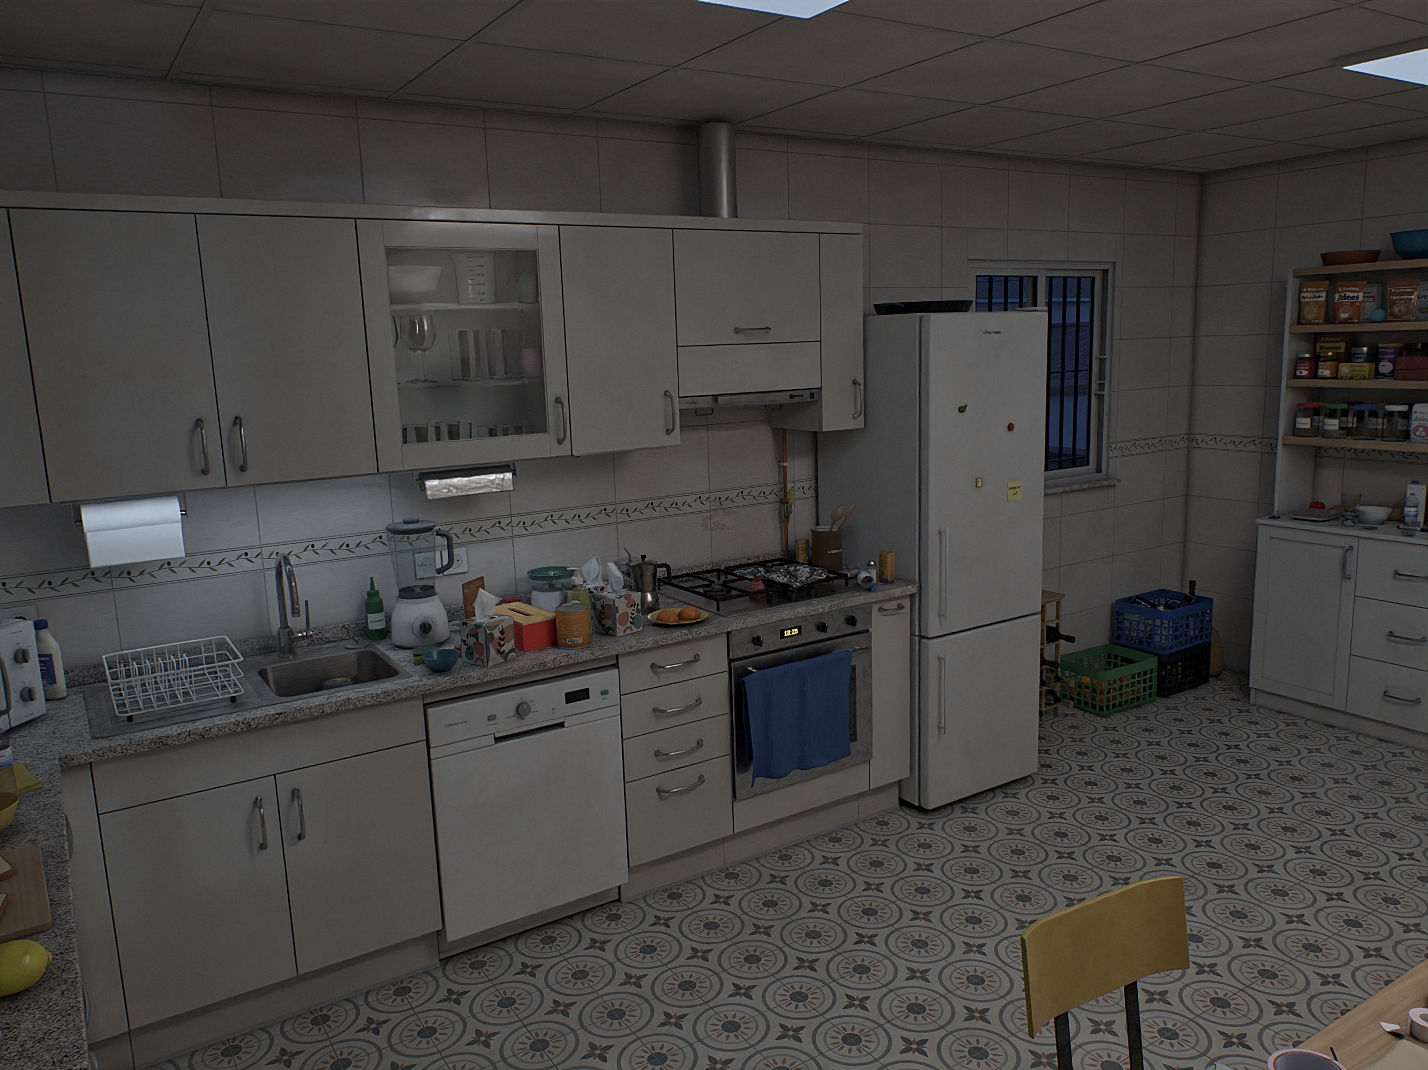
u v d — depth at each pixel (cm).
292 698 280.6
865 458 403.6
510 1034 283.3
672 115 359.6
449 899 306.9
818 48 282.5
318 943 288.6
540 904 323.2
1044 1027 278.8
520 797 314.7
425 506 347.2
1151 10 258.8
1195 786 421.3
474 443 319.0
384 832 294.4
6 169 275.8
